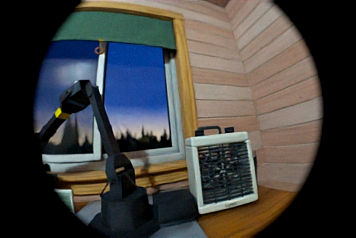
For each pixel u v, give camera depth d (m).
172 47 0.842
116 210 0.264
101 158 0.632
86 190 0.491
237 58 1.063
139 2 0.866
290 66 0.712
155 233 0.258
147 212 0.304
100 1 0.739
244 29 1.028
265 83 0.888
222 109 0.863
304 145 0.639
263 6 0.817
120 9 0.783
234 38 1.131
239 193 0.387
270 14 0.780
